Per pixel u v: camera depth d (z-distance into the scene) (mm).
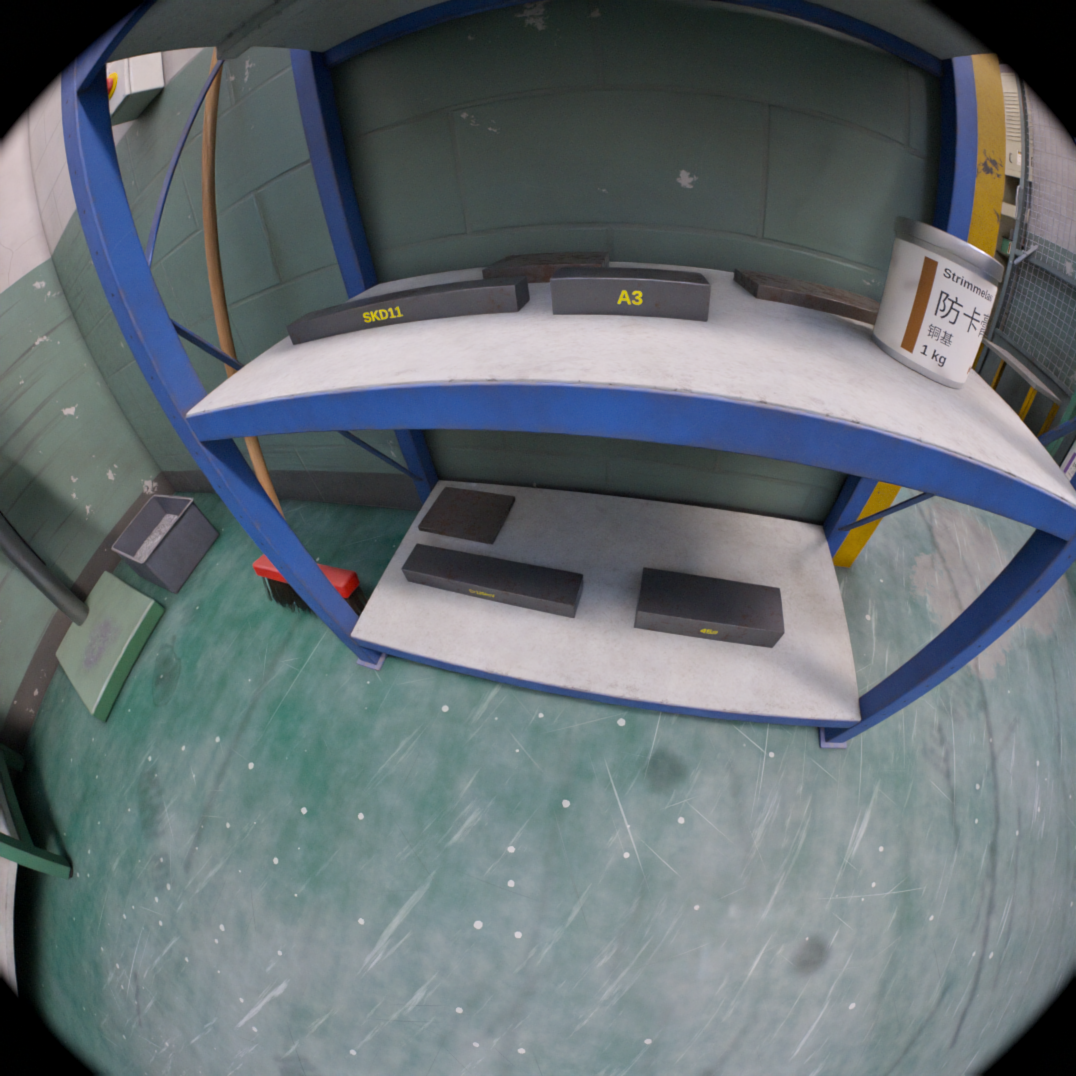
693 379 187
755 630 501
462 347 243
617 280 242
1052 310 529
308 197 404
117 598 815
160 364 237
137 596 809
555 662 554
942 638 295
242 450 949
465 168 367
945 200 171
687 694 501
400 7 132
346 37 166
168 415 282
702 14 125
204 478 1125
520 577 611
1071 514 110
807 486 626
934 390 189
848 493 565
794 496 652
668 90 235
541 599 582
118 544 854
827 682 475
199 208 390
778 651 520
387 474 891
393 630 611
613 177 349
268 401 248
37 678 616
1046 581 156
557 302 264
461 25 183
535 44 208
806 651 512
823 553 622
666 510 724
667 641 556
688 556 650
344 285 491
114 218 120
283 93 239
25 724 518
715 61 182
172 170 148
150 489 1141
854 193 253
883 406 169
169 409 274
